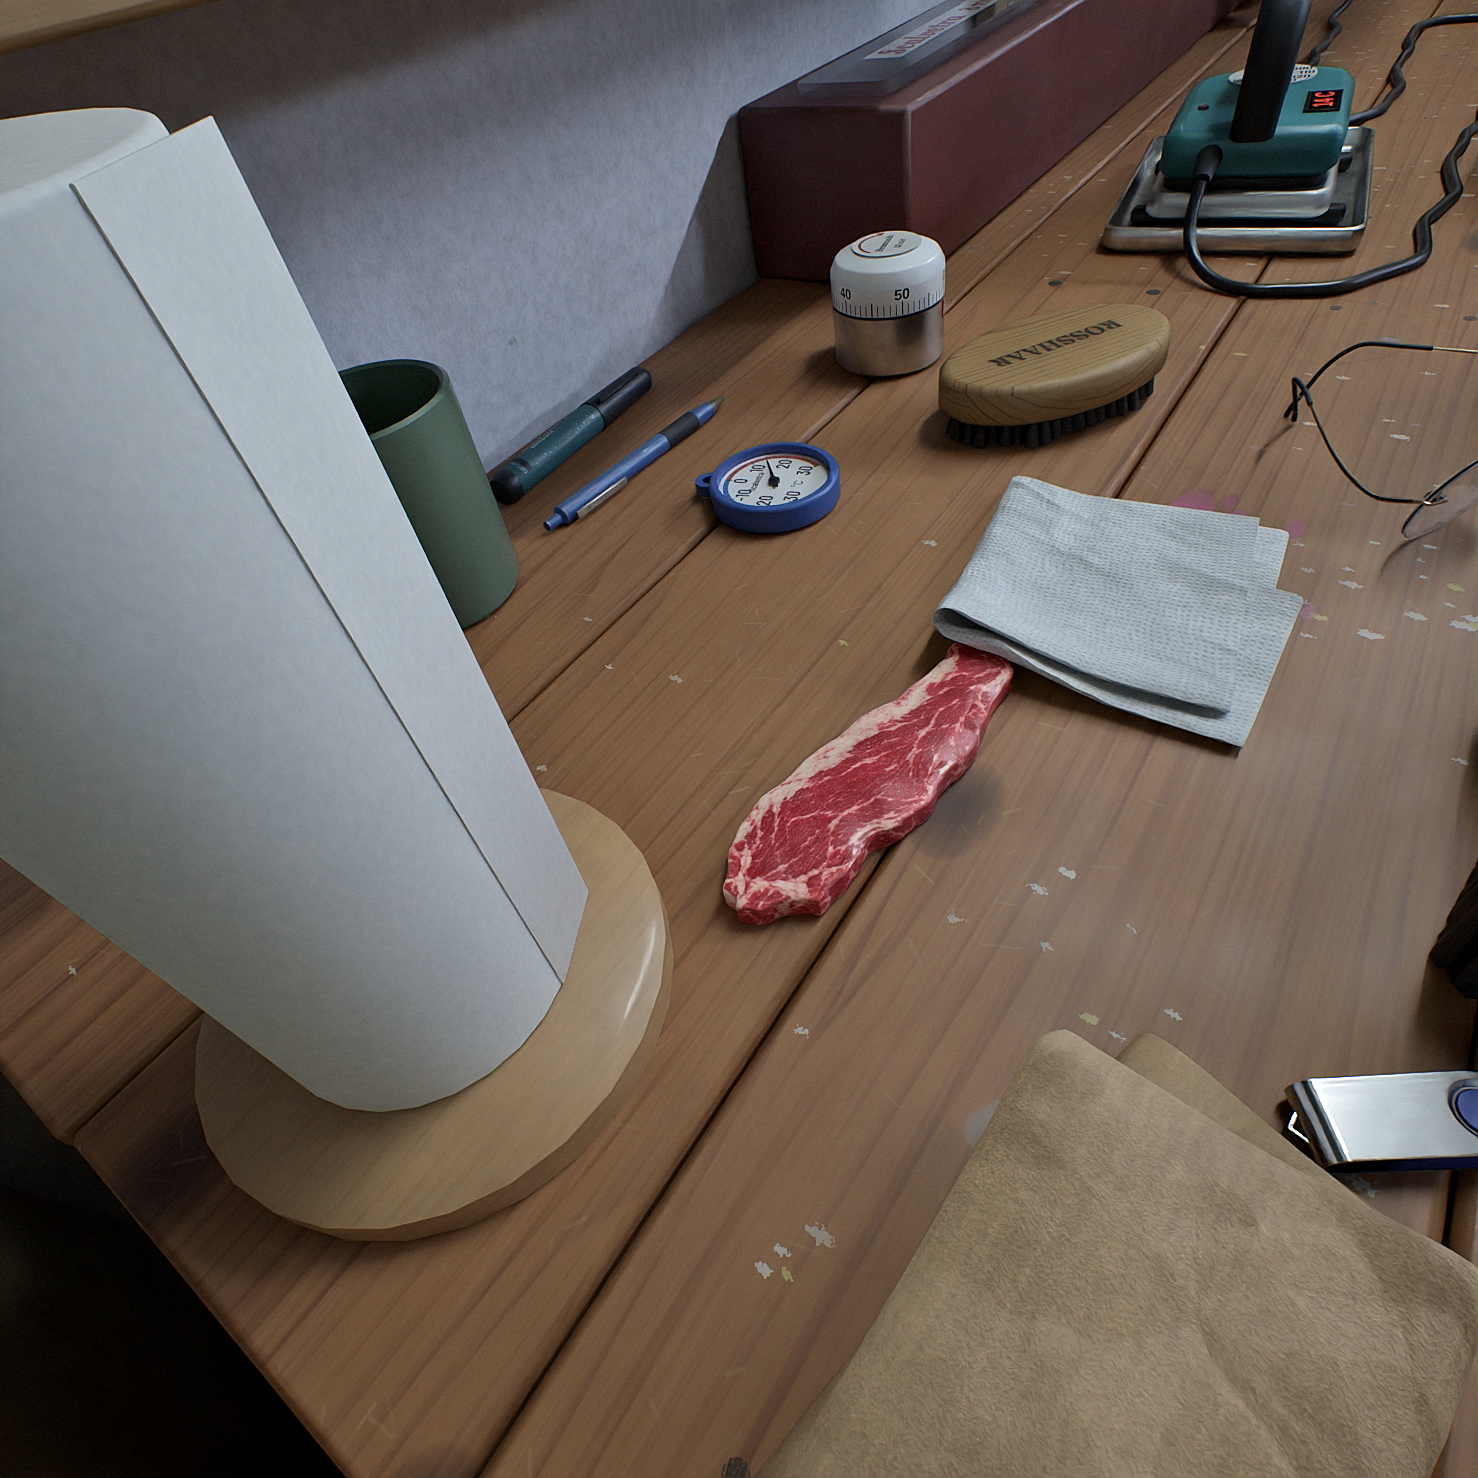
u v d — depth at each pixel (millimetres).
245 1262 221
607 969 245
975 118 564
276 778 146
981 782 290
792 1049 238
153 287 110
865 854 274
